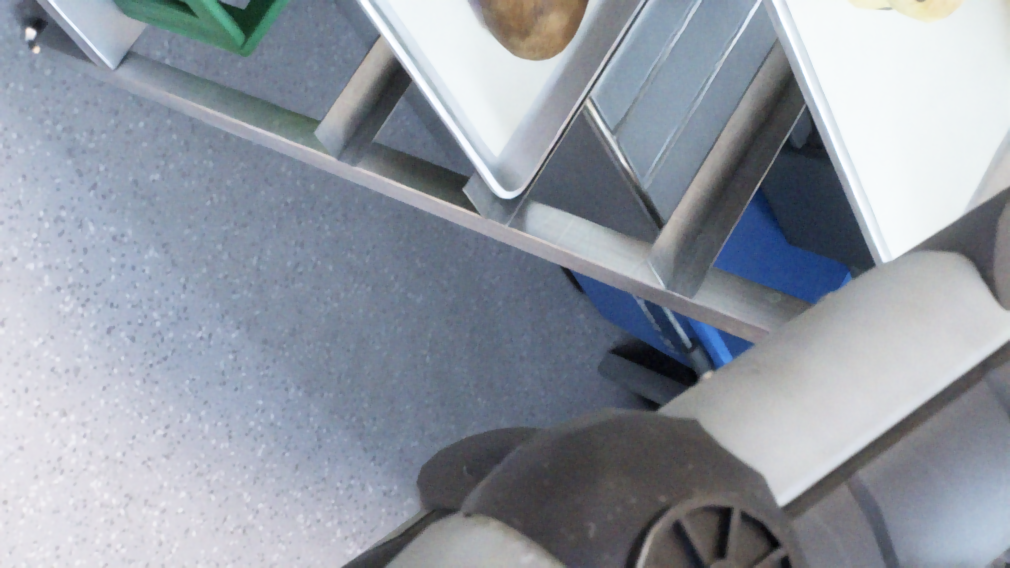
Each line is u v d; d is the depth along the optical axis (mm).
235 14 1153
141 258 1525
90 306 1496
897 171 709
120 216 1492
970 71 736
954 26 711
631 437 139
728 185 886
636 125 1727
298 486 1784
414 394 1891
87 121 1435
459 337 1925
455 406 1957
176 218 1544
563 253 926
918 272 157
